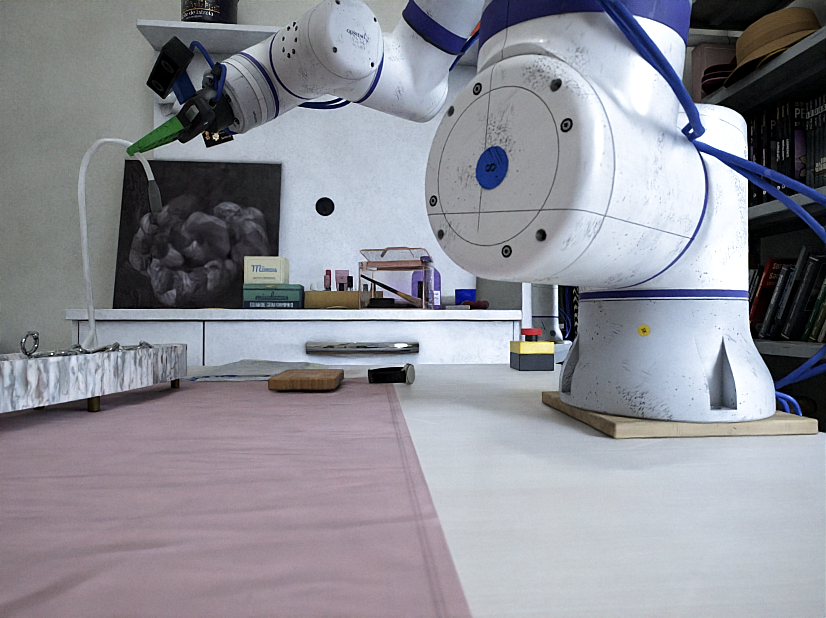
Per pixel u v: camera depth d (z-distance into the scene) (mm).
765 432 446
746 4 1615
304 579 202
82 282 1681
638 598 191
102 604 184
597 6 336
